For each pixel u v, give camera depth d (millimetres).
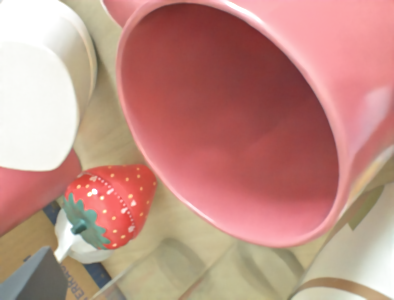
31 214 426
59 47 278
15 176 401
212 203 168
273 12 110
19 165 310
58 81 278
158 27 152
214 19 179
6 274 486
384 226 172
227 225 160
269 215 160
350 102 110
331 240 184
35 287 83
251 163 183
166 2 122
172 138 175
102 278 535
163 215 391
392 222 172
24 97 283
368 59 117
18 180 402
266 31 107
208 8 171
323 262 175
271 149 189
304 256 299
